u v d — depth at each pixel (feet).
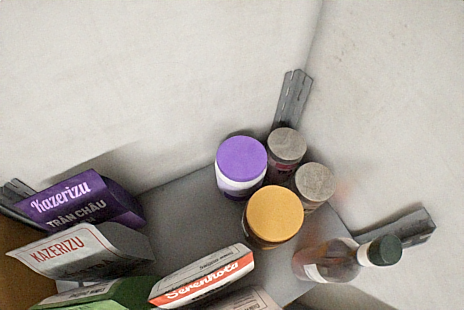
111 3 0.581
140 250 1.161
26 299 0.759
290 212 1.141
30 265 0.659
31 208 0.832
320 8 0.998
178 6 0.714
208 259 0.929
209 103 1.249
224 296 1.101
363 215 1.325
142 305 0.806
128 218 1.263
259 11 0.884
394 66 0.764
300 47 1.199
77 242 0.730
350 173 1.338
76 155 1.037
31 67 0.572
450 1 0.365
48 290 1.034
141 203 1.620
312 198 1.218
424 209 0.772
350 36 0.920
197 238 1.473
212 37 0.901
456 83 0.503
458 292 0.538
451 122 0.580
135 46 0.765
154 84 0.961
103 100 0.881
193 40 0.871
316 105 1.427
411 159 0.842
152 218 1.552
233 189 1.393
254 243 1.271
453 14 0.385
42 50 0.557
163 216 1.564
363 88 0.992
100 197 0.998
